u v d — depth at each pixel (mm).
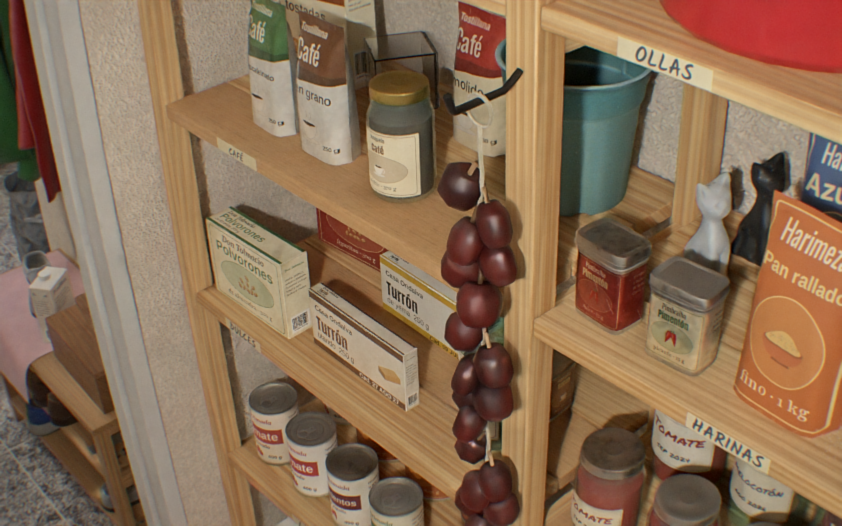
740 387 898
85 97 1399
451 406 1365
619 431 1132
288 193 1719
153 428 1715
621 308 964
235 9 1509
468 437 1041
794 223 824
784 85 713
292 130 1323
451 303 1395
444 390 1387
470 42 1224
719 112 1096
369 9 1387
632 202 1173
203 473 1834
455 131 1294
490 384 983
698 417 889
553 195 953
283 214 1729
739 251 1070
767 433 865
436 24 1431
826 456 838
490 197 1189
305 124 1264
